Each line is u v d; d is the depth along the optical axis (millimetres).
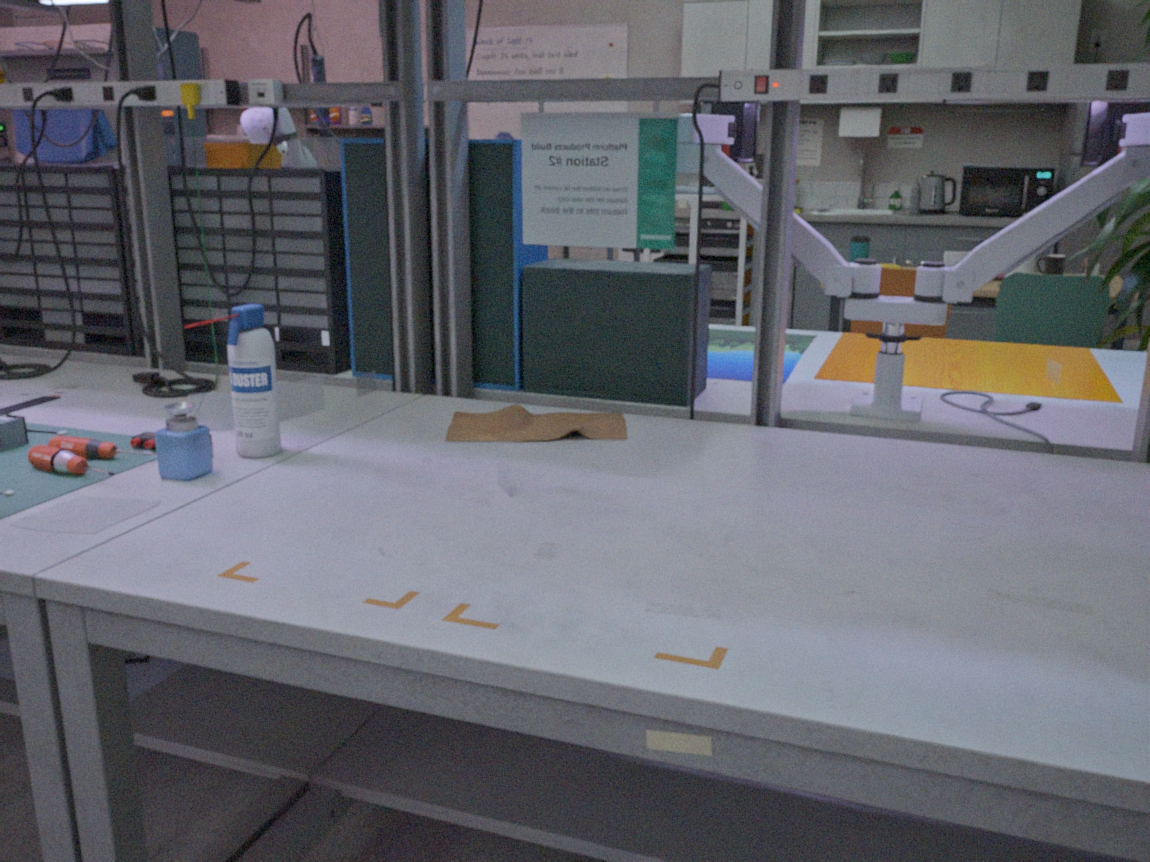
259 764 1707
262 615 1018
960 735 818
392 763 1707
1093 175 1583
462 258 1868
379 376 2040
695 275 1701
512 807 1596
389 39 1796
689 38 6200
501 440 1616
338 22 7309
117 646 1101
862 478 1451
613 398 1881
